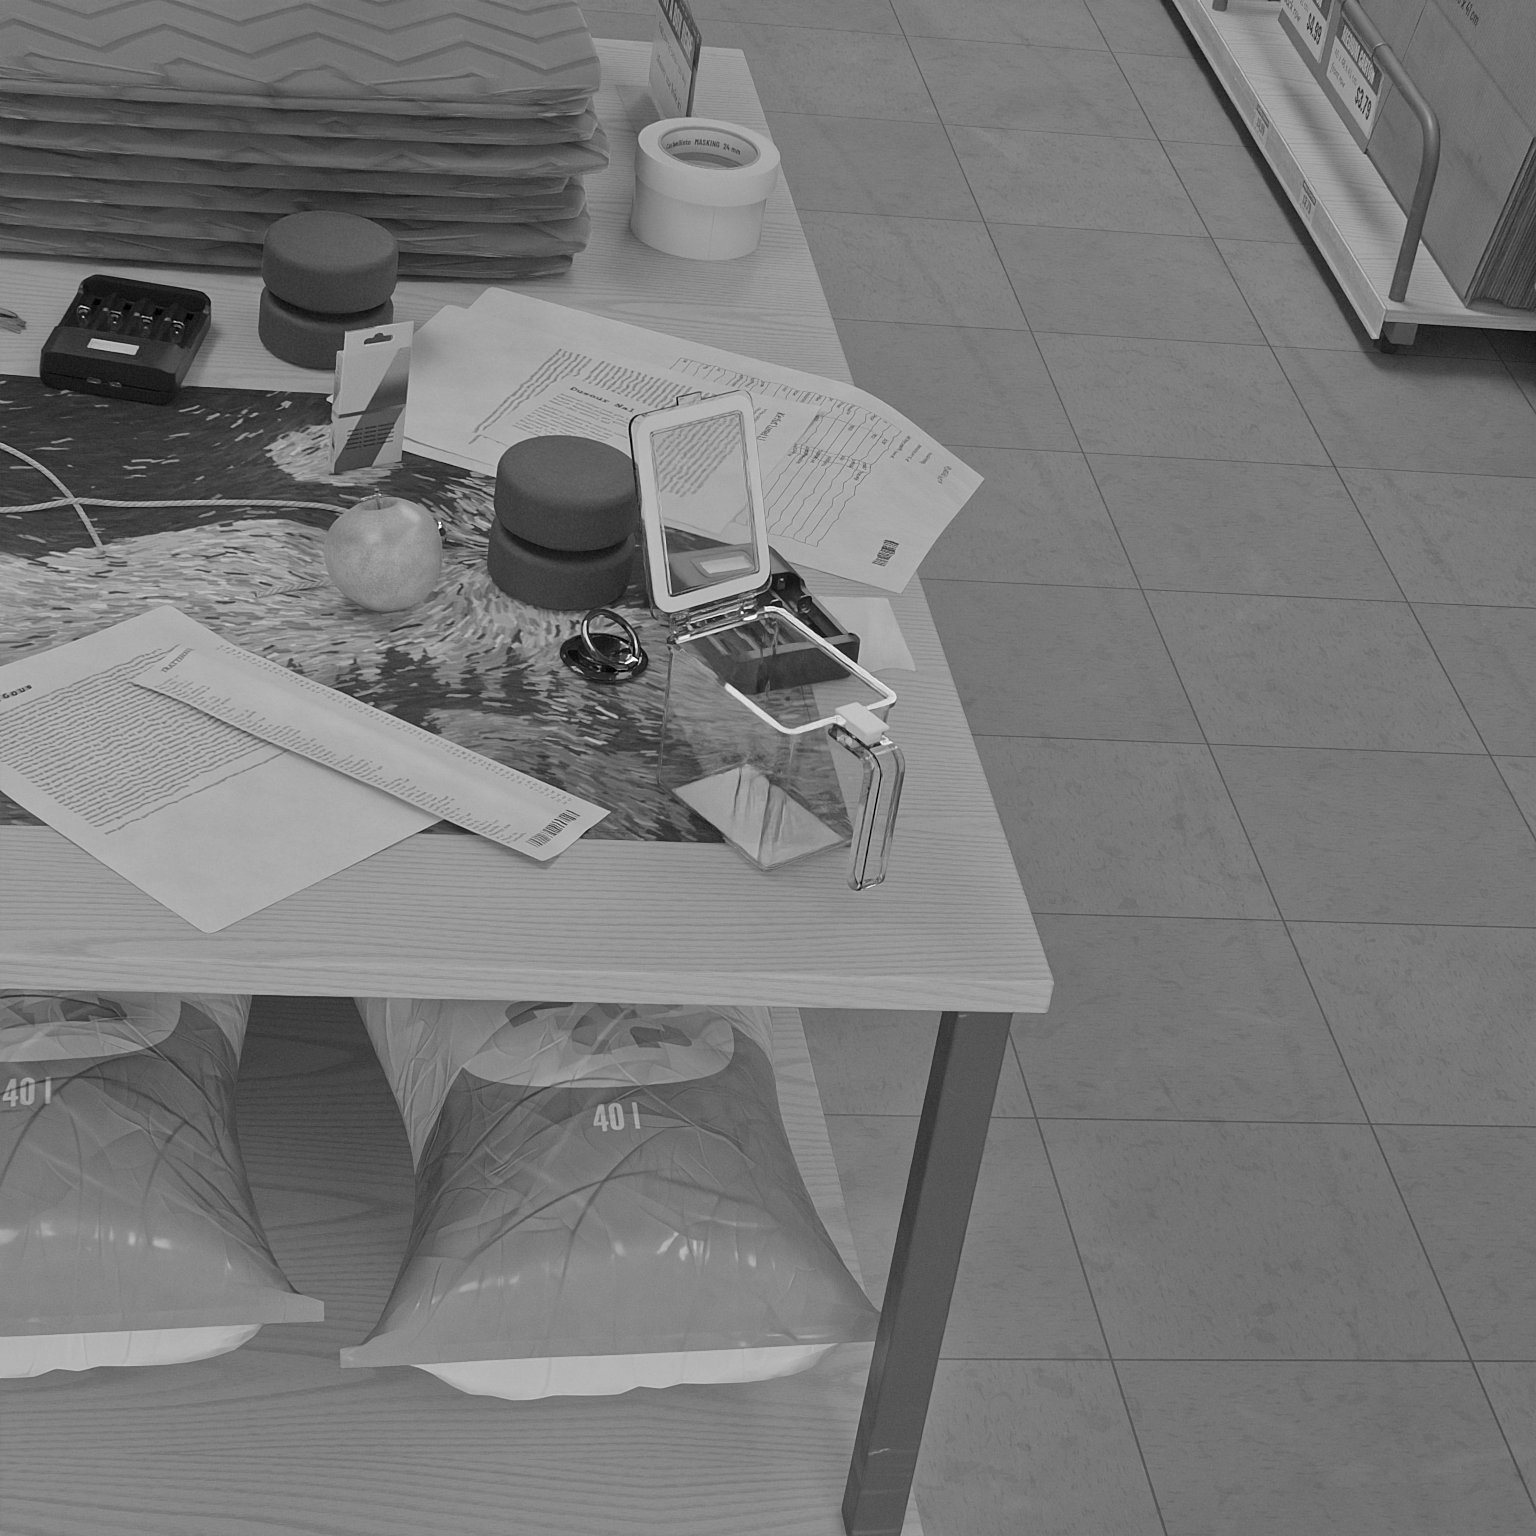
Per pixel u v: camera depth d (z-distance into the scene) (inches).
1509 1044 134.67
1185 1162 126.08
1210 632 156.72
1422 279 182.93
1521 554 166.74
